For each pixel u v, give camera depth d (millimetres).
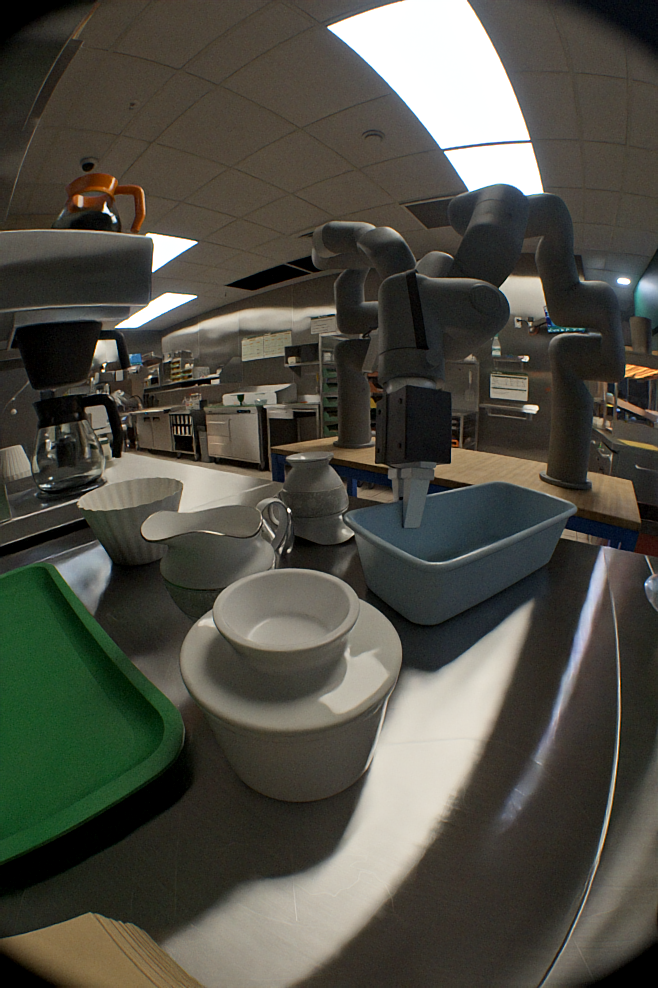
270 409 4511
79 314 435
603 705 159
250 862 97
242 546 233
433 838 106
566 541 416
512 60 420
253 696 117
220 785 141
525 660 223
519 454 3435
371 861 98
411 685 217
